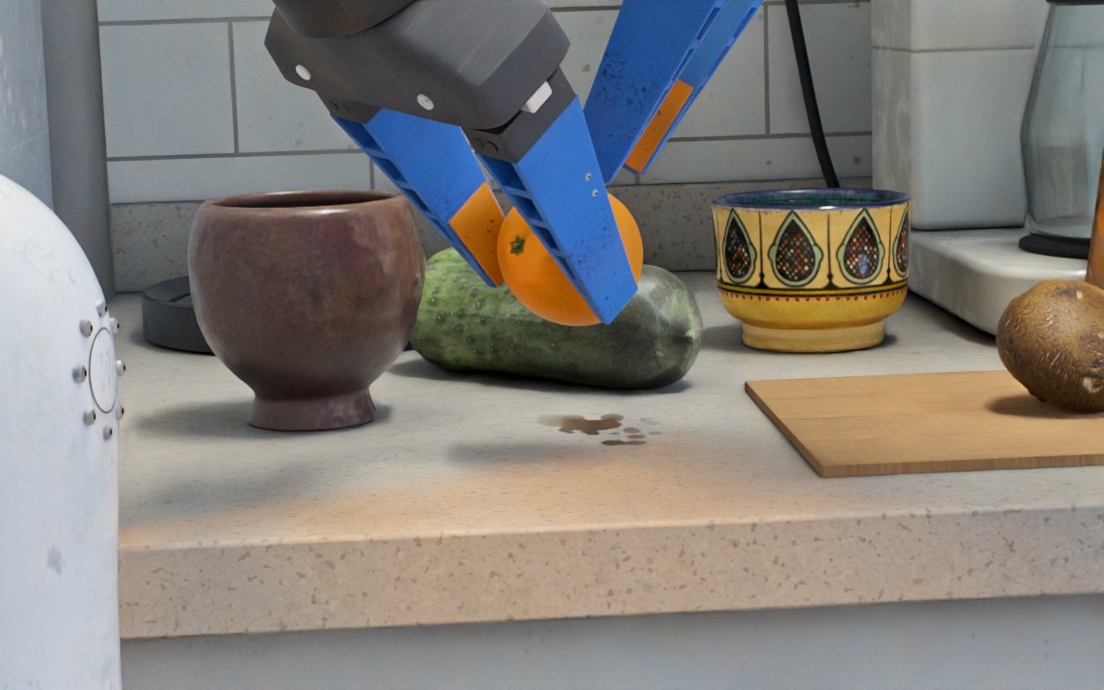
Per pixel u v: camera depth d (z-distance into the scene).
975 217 1.146
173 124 1.278
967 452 0.769
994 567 0.711
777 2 1.292
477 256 0.800
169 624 0.695
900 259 1.009
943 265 1.084
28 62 1.195
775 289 0.996
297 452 0.824
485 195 0.796
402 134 0.765
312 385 0.856
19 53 1.167
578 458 0.799
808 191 1.068
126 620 0.694
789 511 0.709
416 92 0.693
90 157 1.286
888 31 1.184
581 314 0.781
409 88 0.694
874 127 1.228
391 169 0.781
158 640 0.716
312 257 0.832
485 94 0.678
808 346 1.007
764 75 1.297
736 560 0.705
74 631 0.401
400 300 0.855
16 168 1.144
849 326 1.008
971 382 0.901
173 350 1.072
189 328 1.056
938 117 1.137
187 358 1.047
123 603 0.693
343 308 0.839
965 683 0.737
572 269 0.748
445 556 0.698
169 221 1.281
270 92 1.279
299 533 0.700
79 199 1.289
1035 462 0.759
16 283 0.388
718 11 0.741
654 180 1.302
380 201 0.853
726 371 0.968
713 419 0.863
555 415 0.880
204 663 0.718
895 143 1.177
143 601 0.693
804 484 0.747
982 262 1.024
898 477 0.753
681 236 1.303
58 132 1.282
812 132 1.281
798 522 0.704
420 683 0.724
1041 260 1.019
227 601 0.695
